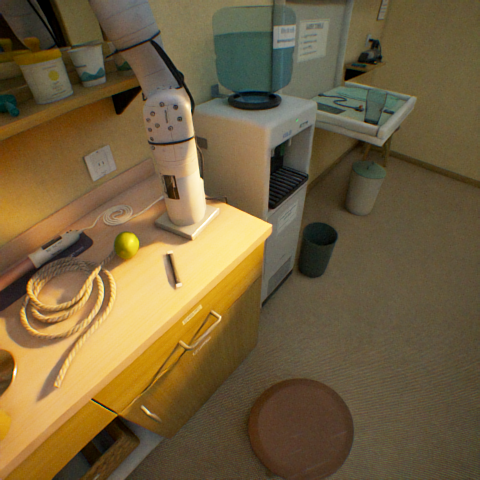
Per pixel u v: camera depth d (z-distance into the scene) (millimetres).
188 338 675
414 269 1571
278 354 1275
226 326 833
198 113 876
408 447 932
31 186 640
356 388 1125
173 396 777
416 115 2189
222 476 915
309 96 1506
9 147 556
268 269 1239
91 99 508
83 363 477
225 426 1054
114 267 645
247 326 993
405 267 1587
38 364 472
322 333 1335
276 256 1243
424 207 1987
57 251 656
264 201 937
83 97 493
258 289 899
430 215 1918
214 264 637
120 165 830
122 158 824
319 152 2017
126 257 634
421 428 974
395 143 2475
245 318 934
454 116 1995
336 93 1490
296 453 660
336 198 2096
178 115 505
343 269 1610
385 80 2180
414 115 2200
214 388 1059
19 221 652
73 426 465
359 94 1471
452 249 1663
